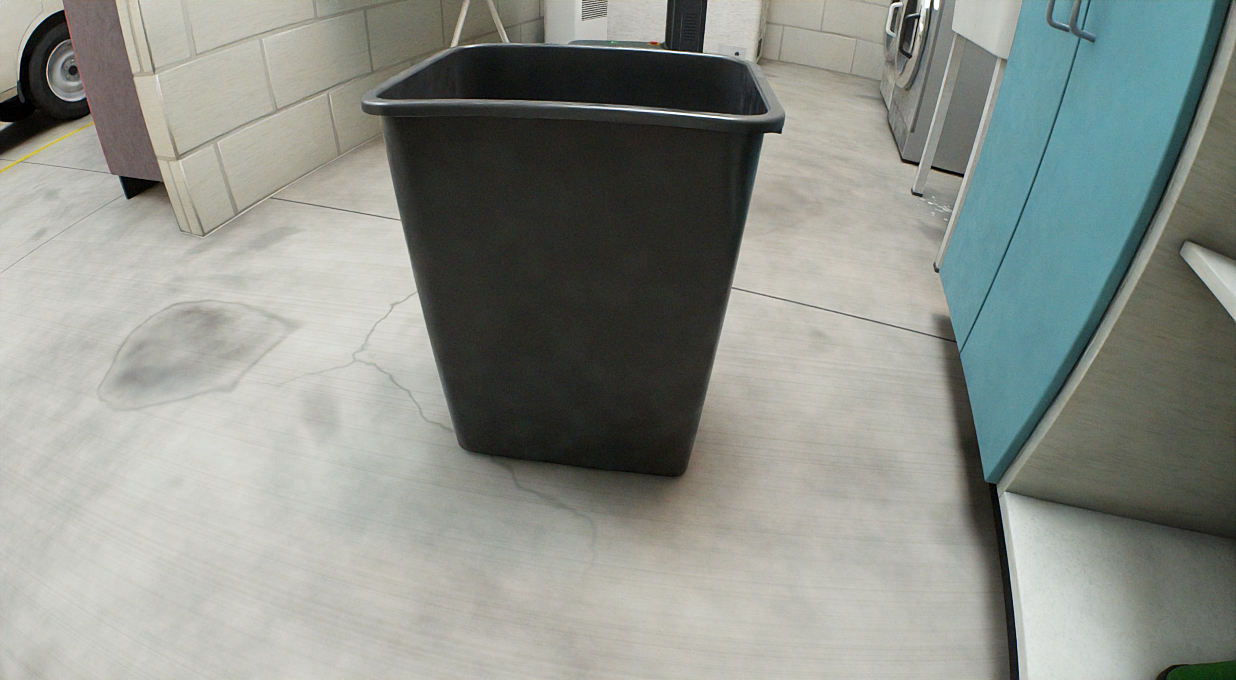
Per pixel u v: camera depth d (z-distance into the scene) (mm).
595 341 623
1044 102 638
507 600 620
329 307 1057
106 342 940
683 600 628
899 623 593
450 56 648
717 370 952
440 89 634
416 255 579
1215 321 398
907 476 774
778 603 623
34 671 431
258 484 718
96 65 1202
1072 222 538
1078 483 570
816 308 1107
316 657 539
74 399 806
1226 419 440
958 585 628
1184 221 369
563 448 754
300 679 515
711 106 693
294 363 924
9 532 571
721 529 707
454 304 614
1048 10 558
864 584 639
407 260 1200
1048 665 434
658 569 660
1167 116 357
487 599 619
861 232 1389
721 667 562
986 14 999
